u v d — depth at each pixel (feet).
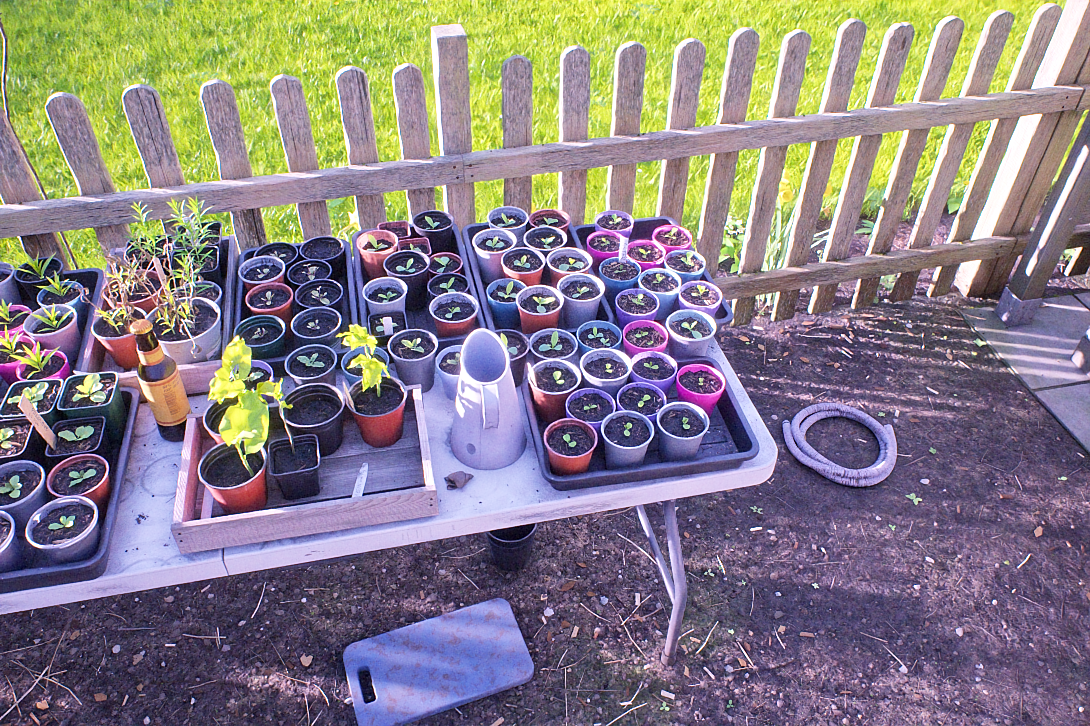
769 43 15.482
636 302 5.436
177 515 4.169
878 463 7.962
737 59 7.303
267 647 6.568
